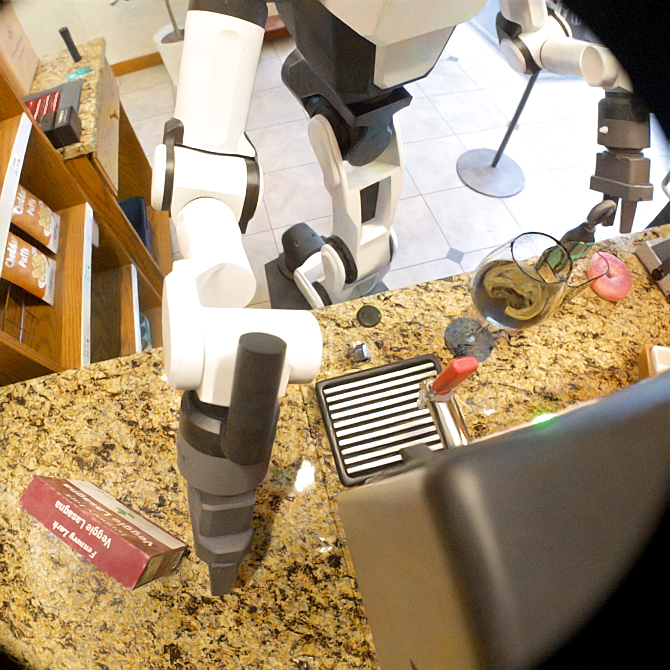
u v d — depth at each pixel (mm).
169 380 272
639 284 592
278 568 465
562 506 70
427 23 441
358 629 426
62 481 447
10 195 645
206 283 349
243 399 250
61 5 2108
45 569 480
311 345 296
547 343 563
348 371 572
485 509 71
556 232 1728
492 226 1770
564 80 2275
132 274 1258
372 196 866
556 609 61
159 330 1512
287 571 463
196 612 448
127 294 1228
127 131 1471
